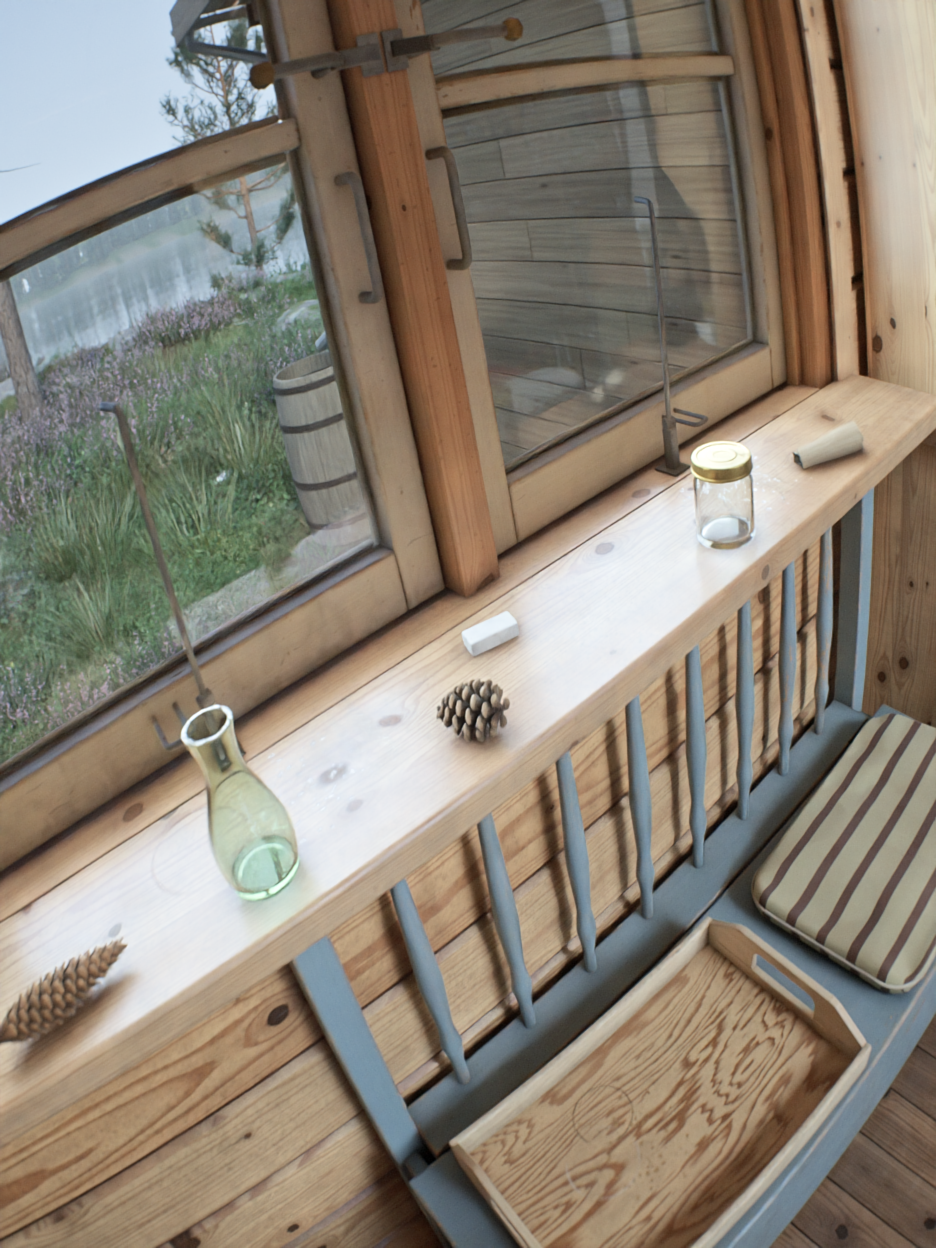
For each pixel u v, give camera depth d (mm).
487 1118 773
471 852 813
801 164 860
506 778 563
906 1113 1033
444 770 568
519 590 741
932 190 819
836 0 794
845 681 1183
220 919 493
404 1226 964
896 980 769
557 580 740
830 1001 742
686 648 652
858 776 1019
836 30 842
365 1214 895
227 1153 724
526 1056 868
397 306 643
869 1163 992
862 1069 722
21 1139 568
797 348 986
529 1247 622
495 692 572
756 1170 674
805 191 876
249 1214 769
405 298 628
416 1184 760
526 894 886
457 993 865
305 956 644
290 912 488
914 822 920
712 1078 777
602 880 970
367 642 736
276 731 649
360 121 573
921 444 1001
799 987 841
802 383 1012
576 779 882
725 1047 803
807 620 1122
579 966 955
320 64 497
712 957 905
